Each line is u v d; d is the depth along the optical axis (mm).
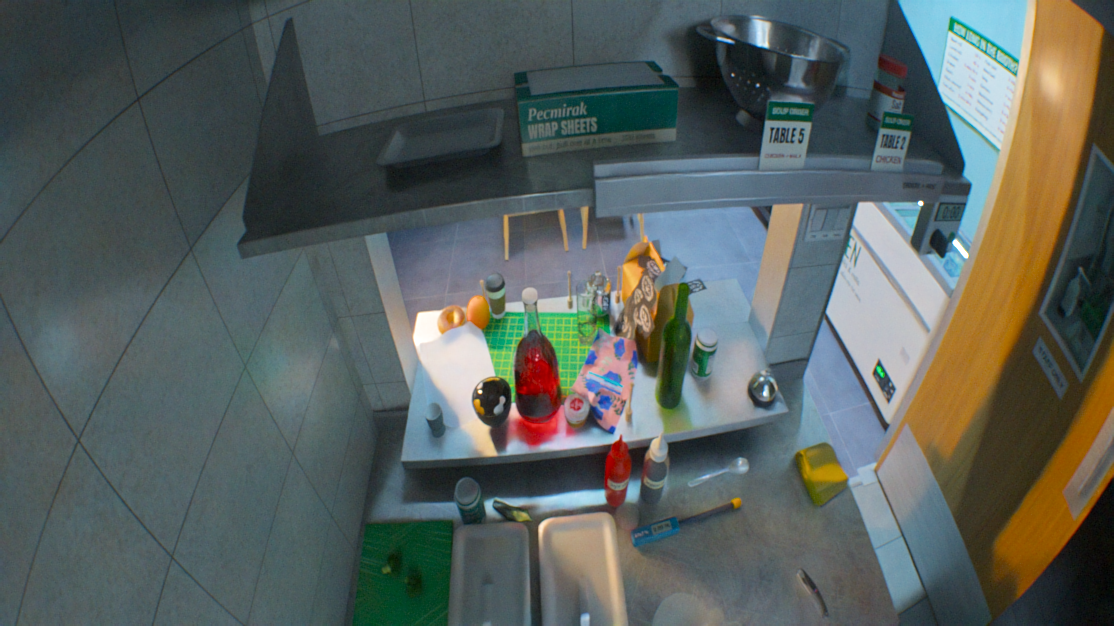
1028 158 782
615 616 769
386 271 1048
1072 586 844
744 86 572
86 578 258
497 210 538
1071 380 624
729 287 1381
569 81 591
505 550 880
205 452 520
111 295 359
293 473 765
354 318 1039
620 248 3250
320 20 674
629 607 865
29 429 213
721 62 602
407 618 863
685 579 889
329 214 552
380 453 1180
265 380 703
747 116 631
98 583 275
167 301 464
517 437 1081
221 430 565
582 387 1159
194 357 517
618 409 1107
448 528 1008
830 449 1007
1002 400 983
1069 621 742
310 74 724
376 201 559
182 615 407
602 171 504
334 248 930
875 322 2018
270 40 677
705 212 3507
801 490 980
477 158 613
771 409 1051
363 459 1117
